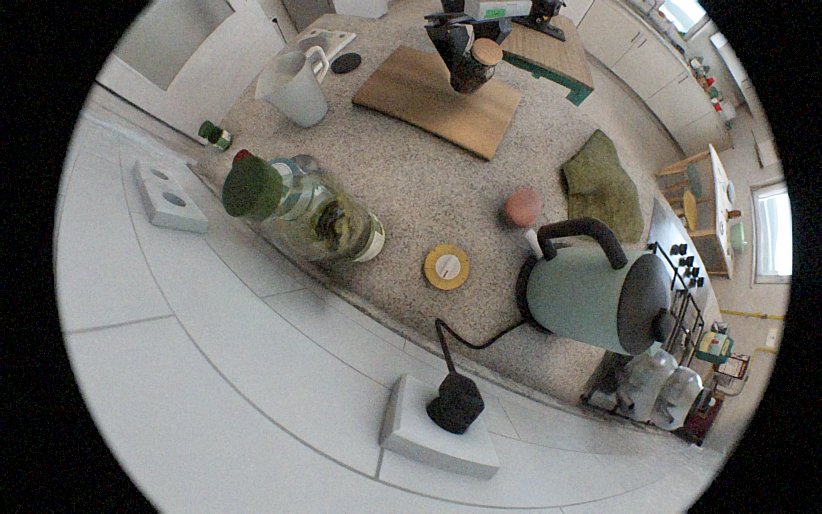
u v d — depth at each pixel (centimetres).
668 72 70.5
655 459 13.8
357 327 26.8
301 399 10.8
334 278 38.1
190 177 30.2
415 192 38.8
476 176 39.0
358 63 39.4
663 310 14.9
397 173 38.9
